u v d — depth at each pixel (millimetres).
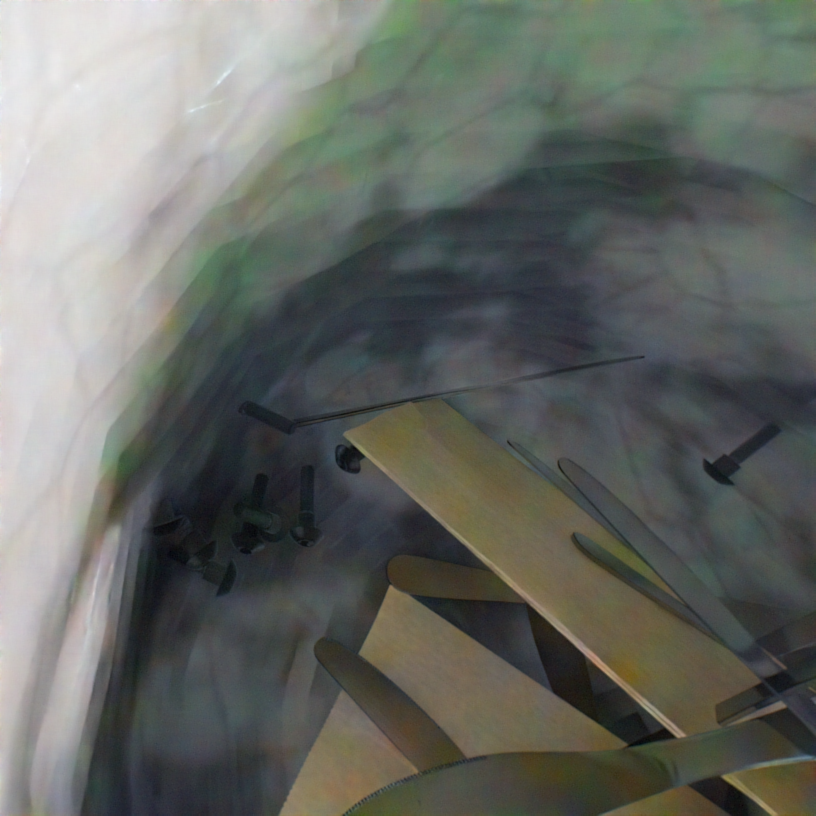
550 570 283
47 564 173
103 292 182
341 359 394
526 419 403
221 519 365
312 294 324
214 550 302
